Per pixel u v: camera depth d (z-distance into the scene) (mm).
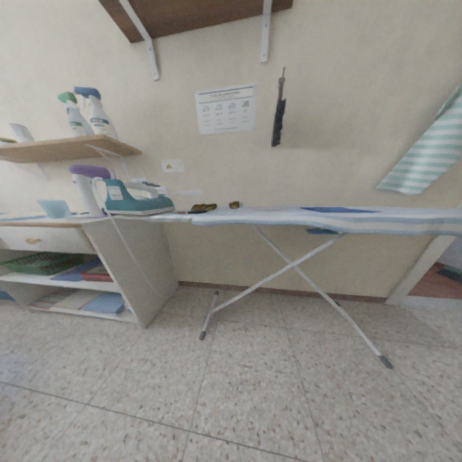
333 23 411
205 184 691
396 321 744
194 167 660
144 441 387
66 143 527
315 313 804
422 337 658
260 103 518
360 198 619
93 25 487
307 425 410
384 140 516
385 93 461
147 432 402
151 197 506
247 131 564
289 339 660
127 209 389
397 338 655
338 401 457
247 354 599
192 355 599
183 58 492
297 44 440
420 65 424
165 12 412
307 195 645
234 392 482
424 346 619
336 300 903
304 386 494
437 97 449
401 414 427
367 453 364
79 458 363
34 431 407
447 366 545
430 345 623
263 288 961
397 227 288
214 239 839
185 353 607
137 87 550
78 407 453
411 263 727
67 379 525
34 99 624
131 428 410
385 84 452
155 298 802
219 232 810
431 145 469
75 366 566
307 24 419
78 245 464
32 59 557
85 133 556
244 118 544
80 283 654
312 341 648
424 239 661
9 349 636
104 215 580
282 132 549
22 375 539
